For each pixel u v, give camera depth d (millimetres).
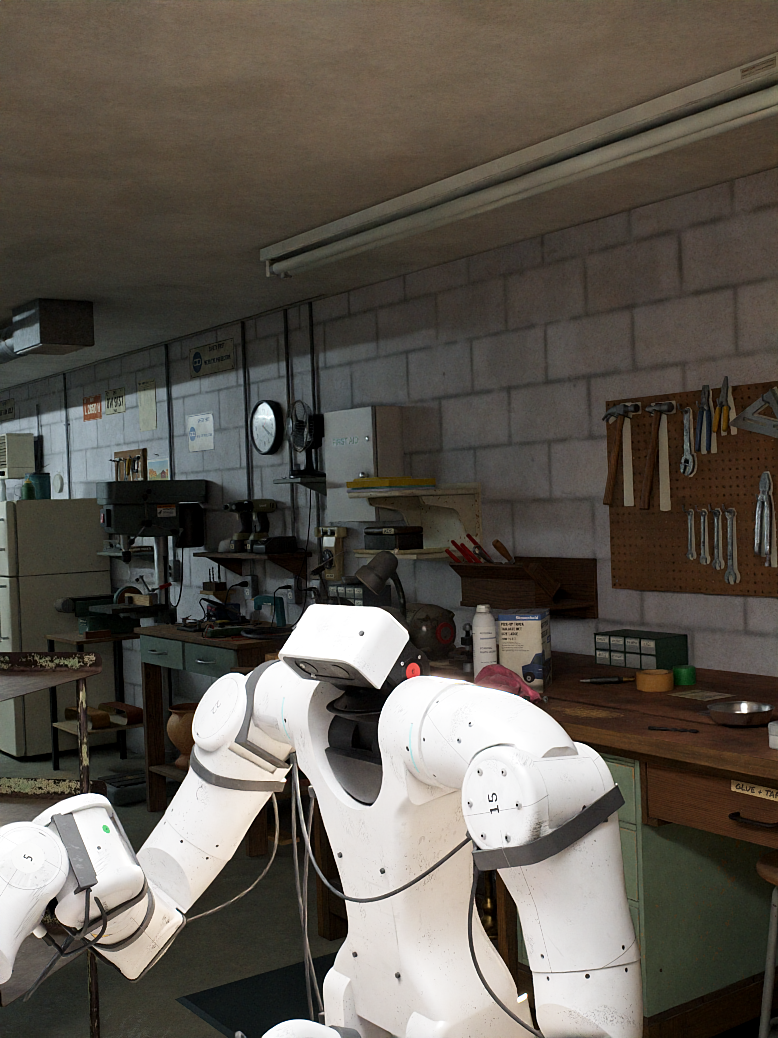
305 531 5576
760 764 2455
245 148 3060
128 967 1342
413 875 1194
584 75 2615
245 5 2184
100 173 3240
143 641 5745
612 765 2935
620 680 3456
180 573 6657
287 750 1398
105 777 6172
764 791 2572
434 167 3300
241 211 3716
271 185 3425
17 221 3740
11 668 3358
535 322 4267
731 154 3278
